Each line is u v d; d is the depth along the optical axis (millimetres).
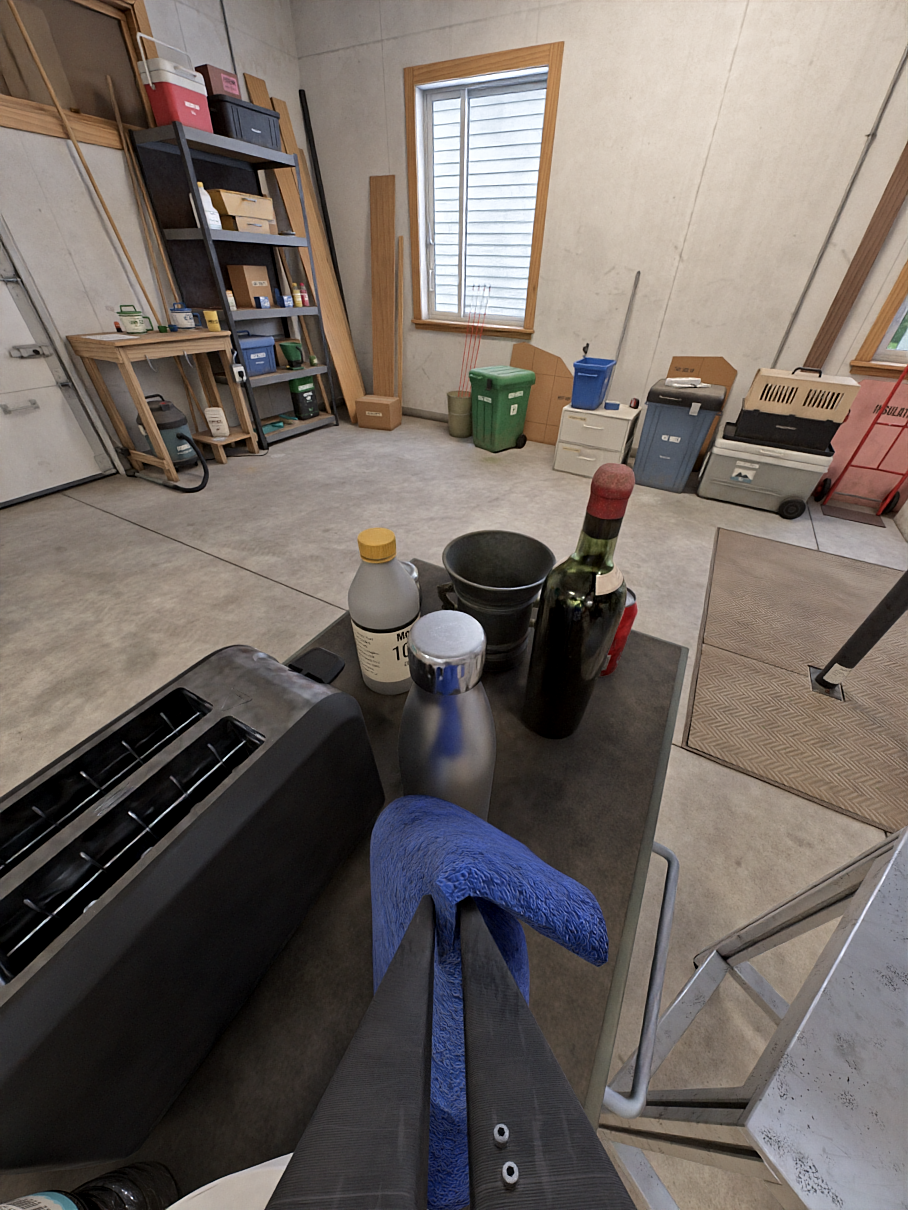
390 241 3580
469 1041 91
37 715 1426
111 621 1813
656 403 2811
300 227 3460
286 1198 66
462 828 189
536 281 3289
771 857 1144
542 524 2645
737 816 1231
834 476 3037
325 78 3195
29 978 173
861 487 2995
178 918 213
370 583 429
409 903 156
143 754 293
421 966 111
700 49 2305
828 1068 355
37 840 243
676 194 2673
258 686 300
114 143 2491
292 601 1960
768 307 2765
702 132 2474
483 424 3589
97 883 237
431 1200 146
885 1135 326
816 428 2523
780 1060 359
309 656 361
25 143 2208
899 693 1615
